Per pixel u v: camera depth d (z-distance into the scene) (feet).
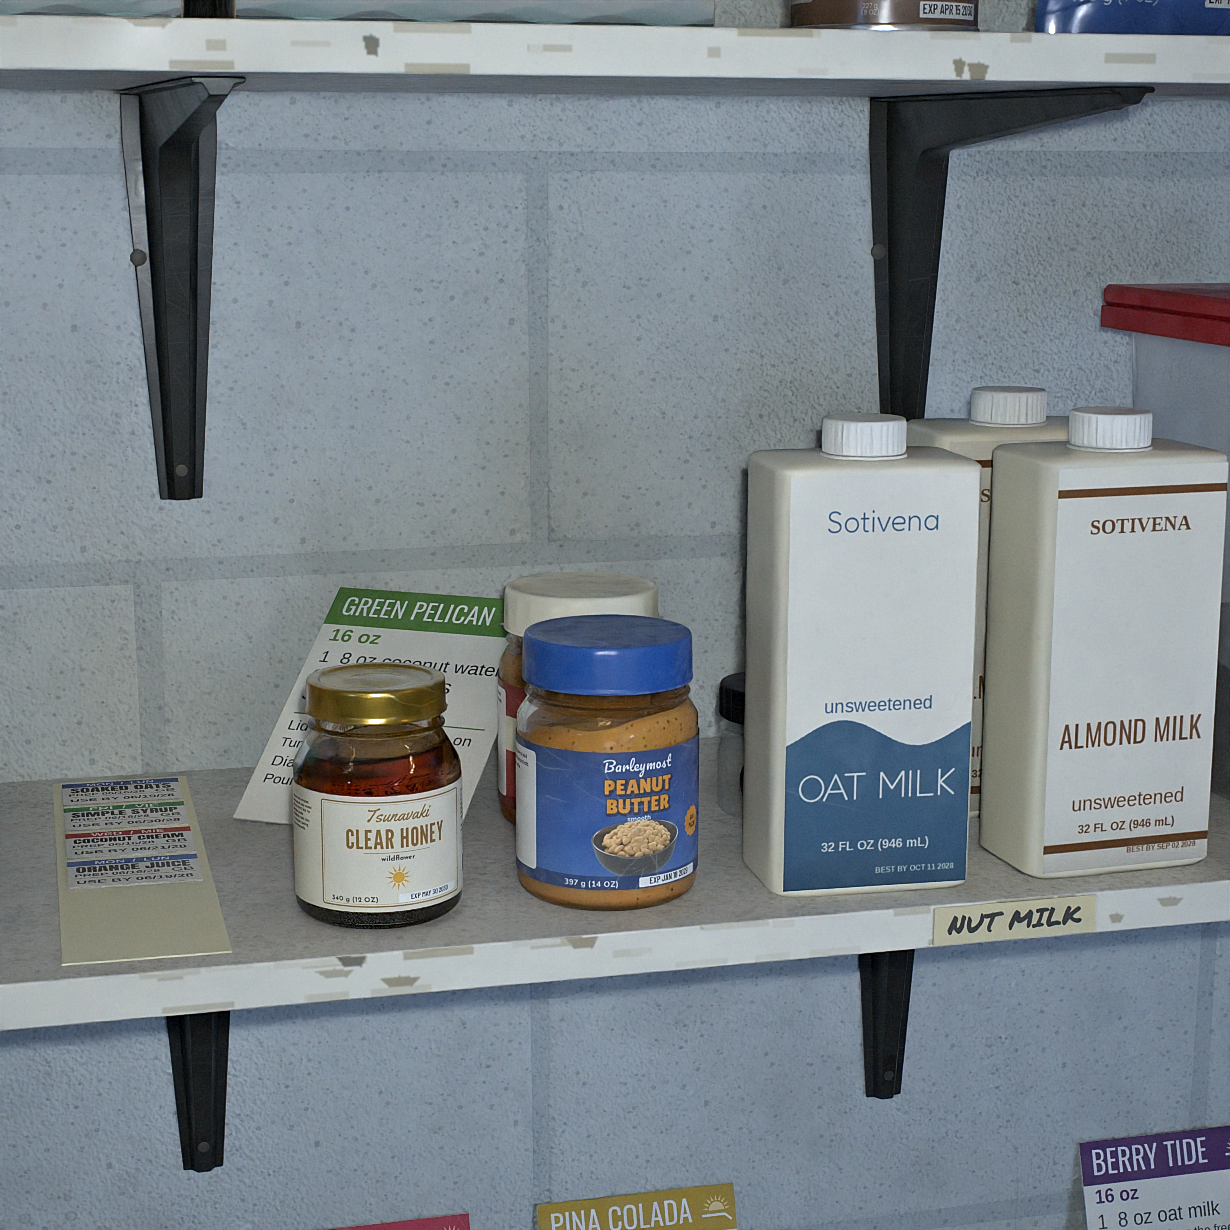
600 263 3.951
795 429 4.099
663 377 4.018
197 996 2.988
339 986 3.035
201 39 2.764
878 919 3.219
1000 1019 4.434
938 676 3.239
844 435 3.205
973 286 4.136
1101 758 3.332
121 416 3.793
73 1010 2.949
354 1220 4.169
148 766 3.921
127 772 3.911
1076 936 4.443
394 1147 4.162
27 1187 4.000
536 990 4.182
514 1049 4.186
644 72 2.909
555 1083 4.219
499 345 3.935
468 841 3.528
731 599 4.130
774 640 3.206
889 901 3.254
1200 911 3.351
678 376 4.024
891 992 4.301
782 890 3.260
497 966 3.087
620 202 3.940
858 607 3.195
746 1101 4.326
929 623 3.221
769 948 3.185
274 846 3.499
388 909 3.110
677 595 4.103
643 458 4.036
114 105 3.701
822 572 3.174
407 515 3.950
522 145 3.880
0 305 3.712
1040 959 4.432
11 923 3.149
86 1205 4.033
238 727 3.942
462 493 3.967
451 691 3.720
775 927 3.181
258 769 3.690
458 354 3.919
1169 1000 4.525
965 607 3.228
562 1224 4.255
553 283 3.937
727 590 4.125
